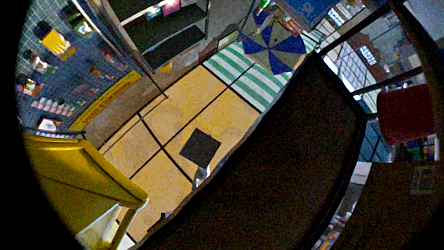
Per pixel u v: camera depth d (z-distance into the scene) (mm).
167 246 249
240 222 367
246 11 2551
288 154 520
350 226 174
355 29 476
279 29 2938
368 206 184
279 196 445
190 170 1806
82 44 592
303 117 609
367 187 229
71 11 382
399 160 1103
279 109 546
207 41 2354
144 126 2047
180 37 1407
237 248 317
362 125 730
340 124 681
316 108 656
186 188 1648
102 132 1504
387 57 4659
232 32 2836
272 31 2937
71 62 571
